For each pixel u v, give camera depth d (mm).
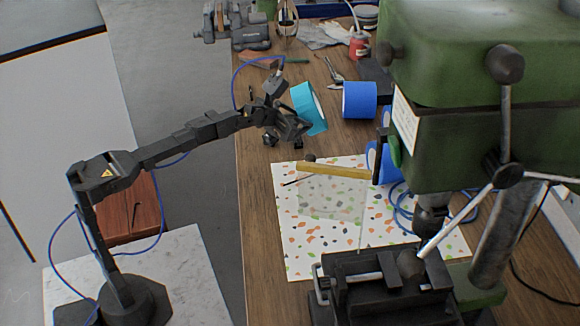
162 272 1196
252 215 1101
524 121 457
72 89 1576
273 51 1754
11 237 2150
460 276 749
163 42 3808
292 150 1287
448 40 370
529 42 375
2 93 1446
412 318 679
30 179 1689
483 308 774
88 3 1681
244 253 1013
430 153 469
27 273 1981
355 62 1676
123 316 1007
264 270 977
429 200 575
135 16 4311
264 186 1178
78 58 1522
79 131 1685
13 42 1444
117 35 3978
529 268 955
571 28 401
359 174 637
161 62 3524
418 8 424
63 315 1026
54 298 1123
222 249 2103
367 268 715
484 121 450
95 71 1583
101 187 814
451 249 1005
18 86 1464
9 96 1466
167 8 4429
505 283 929
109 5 4613
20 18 1625
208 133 962
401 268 513
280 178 1197
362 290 684
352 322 678
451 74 384
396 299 673
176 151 921
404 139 510
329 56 1715
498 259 672
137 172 867
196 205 2322
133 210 1674
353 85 1335
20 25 1565
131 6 4539
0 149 1555
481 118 447
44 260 1943
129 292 990
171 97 3118
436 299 692
